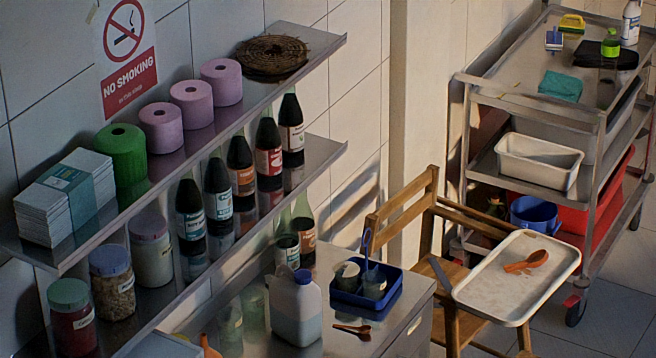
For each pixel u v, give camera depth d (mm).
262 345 3375
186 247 3082
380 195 4246
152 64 2930
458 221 4042
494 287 3739
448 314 3749
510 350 4608
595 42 4688
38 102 2620
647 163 5058
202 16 3055
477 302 3684
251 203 3230
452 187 4792
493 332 4692
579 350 4597
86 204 2608
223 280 3500
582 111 4128
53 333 2745
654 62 5795
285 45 3190
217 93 2973
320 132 3750
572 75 4542
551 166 4450
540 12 5110
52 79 2638
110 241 2985
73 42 2663
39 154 2669
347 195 4027
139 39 2860
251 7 3233
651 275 4946
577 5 5503
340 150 3419
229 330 3426
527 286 3739
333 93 3751
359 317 3464
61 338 2727
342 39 3252
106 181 2655
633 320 4726
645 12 5693
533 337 4663
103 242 2962
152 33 2896
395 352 3468
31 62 2563
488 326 4721
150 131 2800
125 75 2852
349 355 3338
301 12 3458
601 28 4841
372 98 3986
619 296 4845
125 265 2796
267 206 3218
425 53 4087
